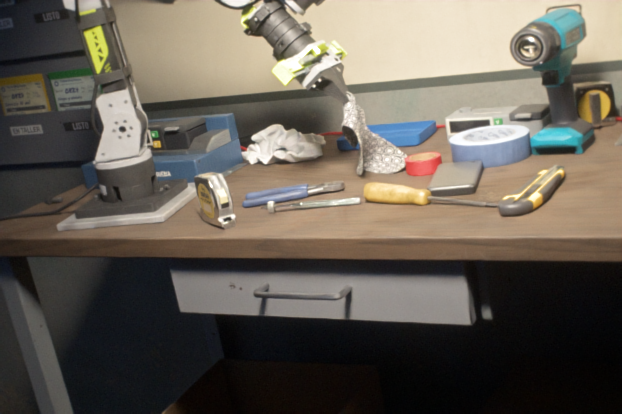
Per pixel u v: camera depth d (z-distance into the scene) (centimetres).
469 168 136.8
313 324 204.7
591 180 126.1
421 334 192.9
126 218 144.7
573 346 178.2
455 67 169.2
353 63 178.1
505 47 163.8
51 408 165.3
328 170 156.9
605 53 156.5
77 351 243.0
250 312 134.9
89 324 237.3
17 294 158.6
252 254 128.8
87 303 234.9
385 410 204.1
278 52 142.6
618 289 170.1
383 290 123.1
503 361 186.3
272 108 189.8
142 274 222.7
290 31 141.1
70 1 141.4
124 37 200.4
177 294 140.1
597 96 150.4
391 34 172.6
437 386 195.6
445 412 197.1
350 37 176.5
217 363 197.2
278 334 210.2
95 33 142.3
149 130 170.3
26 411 261.6
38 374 163.6
